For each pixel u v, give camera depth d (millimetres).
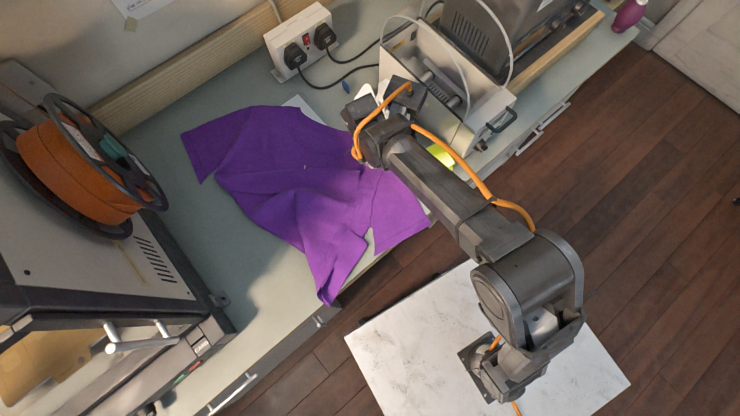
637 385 1452
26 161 403
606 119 1852
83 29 616
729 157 1784
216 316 621
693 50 1834
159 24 697
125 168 513
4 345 287
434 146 748
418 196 432
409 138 470
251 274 706
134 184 474
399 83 597
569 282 315
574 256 311
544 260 311
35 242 350
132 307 415
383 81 700
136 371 554
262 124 811
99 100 731
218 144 795
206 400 634
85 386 573
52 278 335
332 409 1422
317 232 721
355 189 757
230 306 686
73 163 413
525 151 1792
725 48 1726
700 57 1829
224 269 709
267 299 691
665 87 1917
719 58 1769
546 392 638
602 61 874
